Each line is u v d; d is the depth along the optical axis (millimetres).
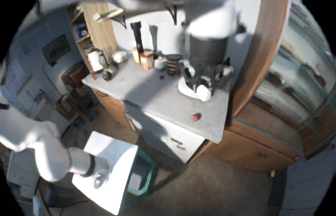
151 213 766
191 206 807
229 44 489
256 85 309
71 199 632
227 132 607
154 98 486
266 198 646
